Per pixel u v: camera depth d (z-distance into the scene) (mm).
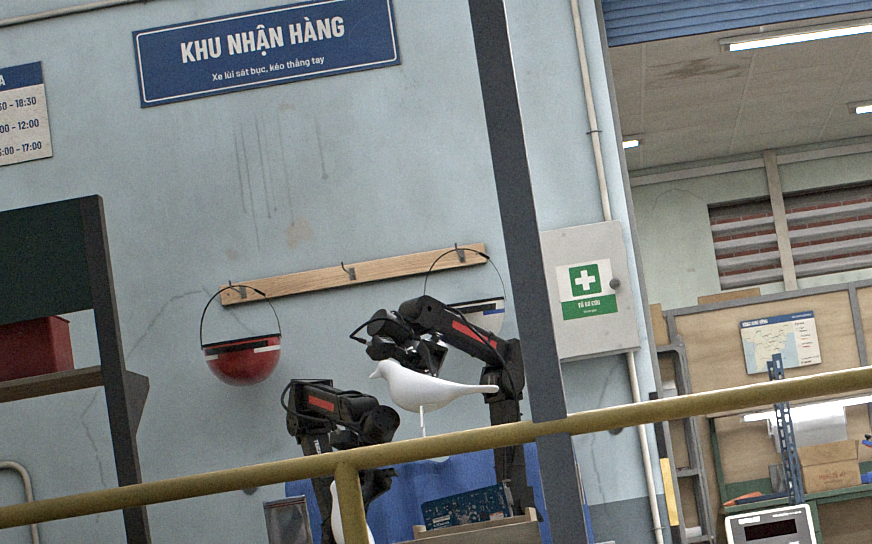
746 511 10421
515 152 3360
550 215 5888
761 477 11187
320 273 5821
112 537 5777
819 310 11234
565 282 5763
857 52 10813
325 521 4161
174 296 5808
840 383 3382
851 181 13421
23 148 5783
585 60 5890
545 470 3348
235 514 5803
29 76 5790
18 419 5767
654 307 10745
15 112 5784
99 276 3387
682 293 13325
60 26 5807
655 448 5890
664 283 13319
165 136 5819
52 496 5768
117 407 3383
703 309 11177
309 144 5847
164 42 5820
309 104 5850
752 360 11179
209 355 5570
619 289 5774
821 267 13478
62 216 3385
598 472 5877
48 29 5804
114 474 5782
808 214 13508
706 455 11170
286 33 5845
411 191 5863
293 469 3317
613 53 9942
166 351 5802
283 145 5842
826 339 11232
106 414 5786
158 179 5814
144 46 5816
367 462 3328
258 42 5839
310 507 5685
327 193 5847
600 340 5766
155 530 5786
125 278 5800
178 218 5815
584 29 5910
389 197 5859
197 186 5822
